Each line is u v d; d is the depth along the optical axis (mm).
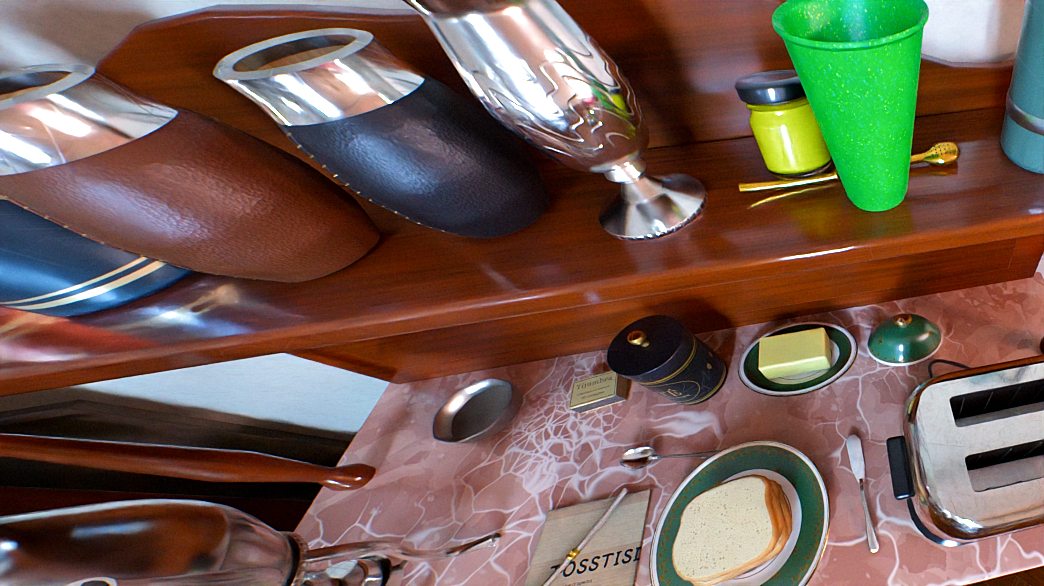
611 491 423
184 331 206
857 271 482
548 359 519
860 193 237
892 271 497
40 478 612
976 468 317
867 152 205
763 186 260
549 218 254
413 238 245
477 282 223
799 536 384
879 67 165
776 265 237
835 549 389
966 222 246
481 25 149
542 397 488
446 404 460
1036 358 310
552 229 248
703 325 523
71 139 154
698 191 259
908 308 560
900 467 304
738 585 364
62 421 510
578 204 262
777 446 429
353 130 175
